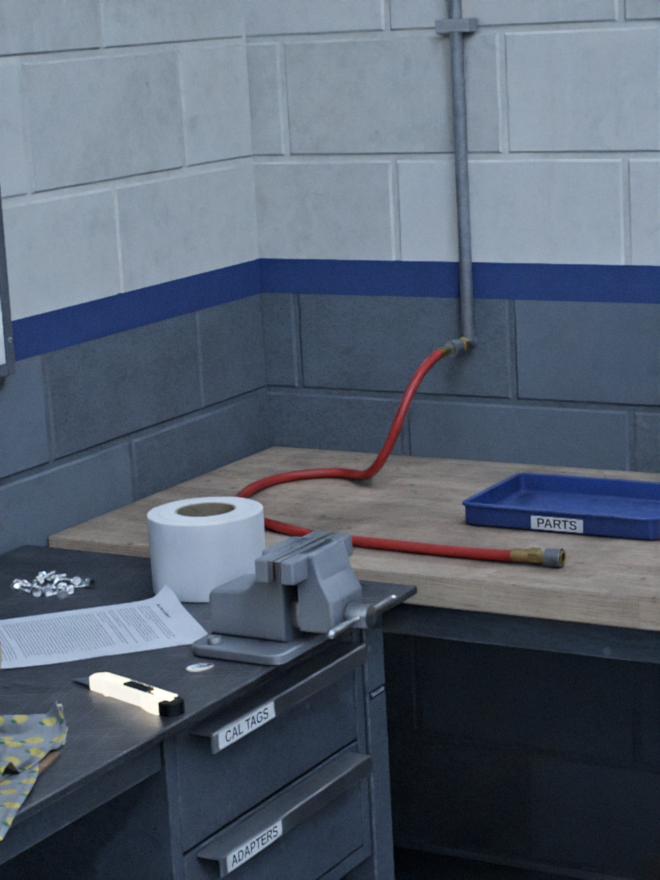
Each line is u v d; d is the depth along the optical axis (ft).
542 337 11.010
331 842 8.754
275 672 8.018
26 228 9.945
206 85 11.206
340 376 11.684
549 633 9.083
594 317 10.837
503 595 8.989
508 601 8.983
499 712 11.616
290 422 11.914
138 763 7.510
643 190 10.557
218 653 8.121
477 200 11.035
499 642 9.218
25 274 9.960
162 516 9.013
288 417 11.914
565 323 10.927
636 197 10.584
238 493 10.656
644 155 10.530
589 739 11.365
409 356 11.436
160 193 10.894
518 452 11.222
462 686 11.702
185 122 11.059
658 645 8.832
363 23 11.156
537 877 11.465
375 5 11.098
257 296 11.781
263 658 8.017
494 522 9.883
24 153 9.918
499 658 11.544
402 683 11.898
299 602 8.069
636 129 10.508
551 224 10.850
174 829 7.709
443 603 9.149
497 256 11.044
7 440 9.916
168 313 11.022
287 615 8.136
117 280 10.632
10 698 7.801
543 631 9.096
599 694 11.277
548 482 10.418
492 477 10.926
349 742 8.886
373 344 11.534
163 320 10.987
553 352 10.996
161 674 7.990
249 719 7.907
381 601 8.207
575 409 11.011
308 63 11.374
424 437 11.494
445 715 11.798
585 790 11.443
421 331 11.367
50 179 10.083
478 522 9.926
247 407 11.758
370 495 10.677
